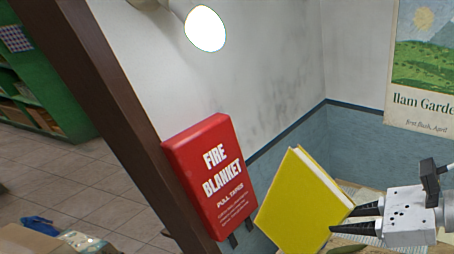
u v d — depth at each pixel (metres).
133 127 0.515
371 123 1.177
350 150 1.305
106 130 0.544
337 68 1.067
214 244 0.800
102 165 2.750
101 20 0.434
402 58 0.969
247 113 0.778
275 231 0.634
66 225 2.212
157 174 0.592
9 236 1.334
